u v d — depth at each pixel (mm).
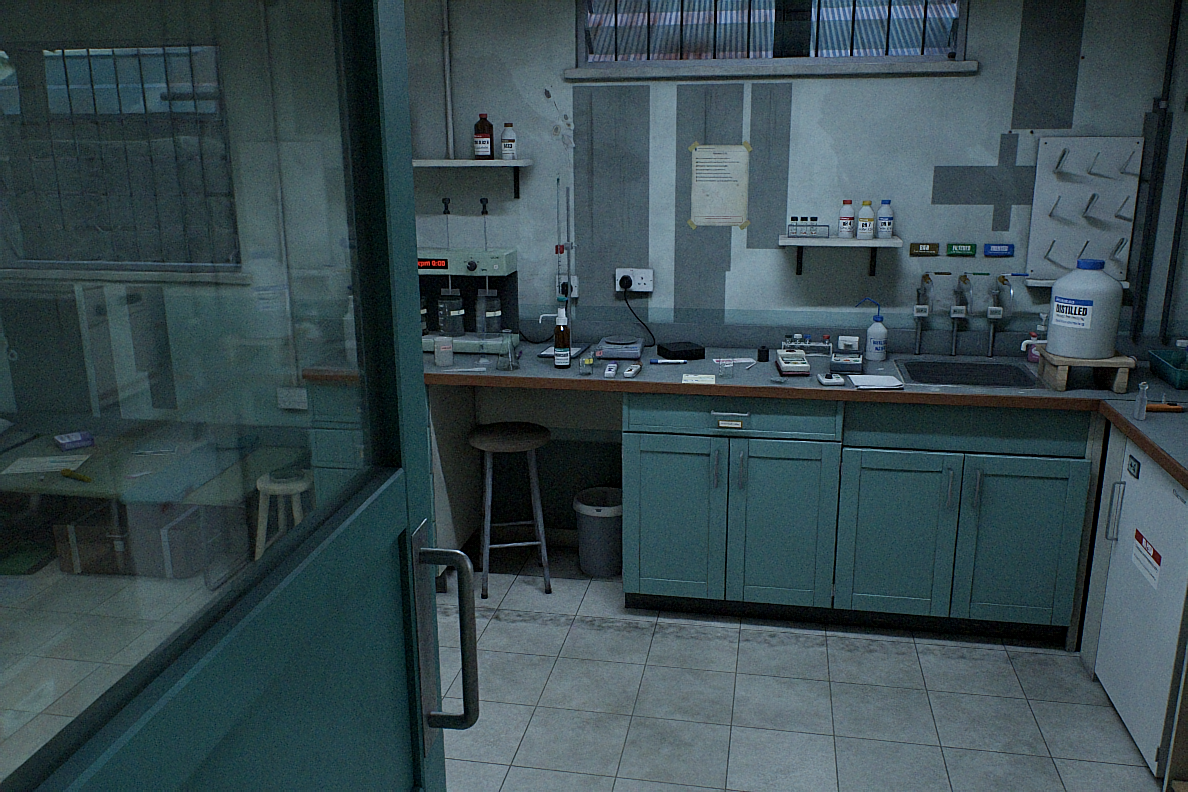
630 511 3469
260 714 661
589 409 3973
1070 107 3416
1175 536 2537
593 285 3889
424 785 990
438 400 3614
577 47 3706
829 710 3003
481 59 3742
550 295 3931
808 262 3714
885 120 3536
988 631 3427
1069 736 2866
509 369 3507
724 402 3309
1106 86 3379
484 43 3724
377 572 869
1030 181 3500
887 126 3540
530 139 3786
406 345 893
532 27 3677
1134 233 3482
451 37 3741
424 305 3913
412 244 900
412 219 898
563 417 4002
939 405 3198
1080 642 3391
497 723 2949
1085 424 3129
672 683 3156
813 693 3094
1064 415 3134
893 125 3535
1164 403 2979
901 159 3560
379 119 820
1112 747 2813
